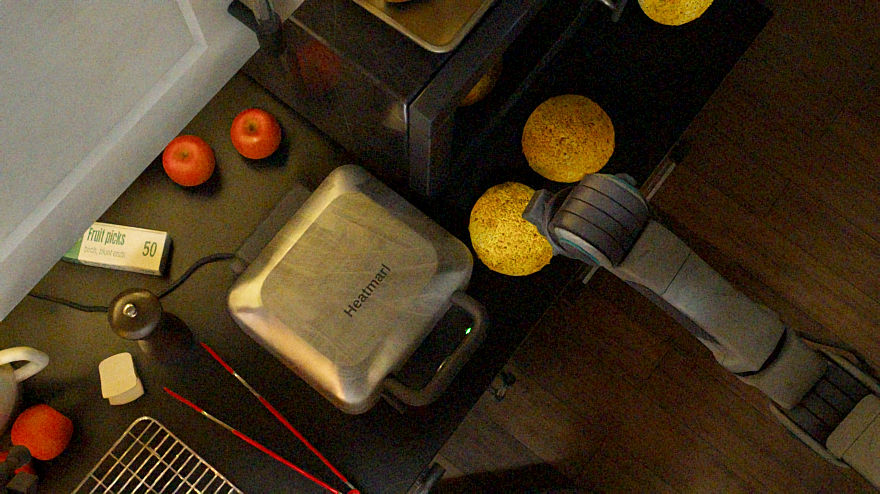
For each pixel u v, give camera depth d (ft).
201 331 3.912
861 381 2.931
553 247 3.007
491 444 6.785
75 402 3.816
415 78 3.215
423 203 3.988
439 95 3.206
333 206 3.673
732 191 7.384
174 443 3.724
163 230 4.029
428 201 3.953
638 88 4.279
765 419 6.890
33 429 3.579
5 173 1.922
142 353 3.879
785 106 7.603
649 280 2.768
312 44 3.326
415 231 3.655
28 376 3.681
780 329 2.933
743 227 7.303
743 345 2.902
